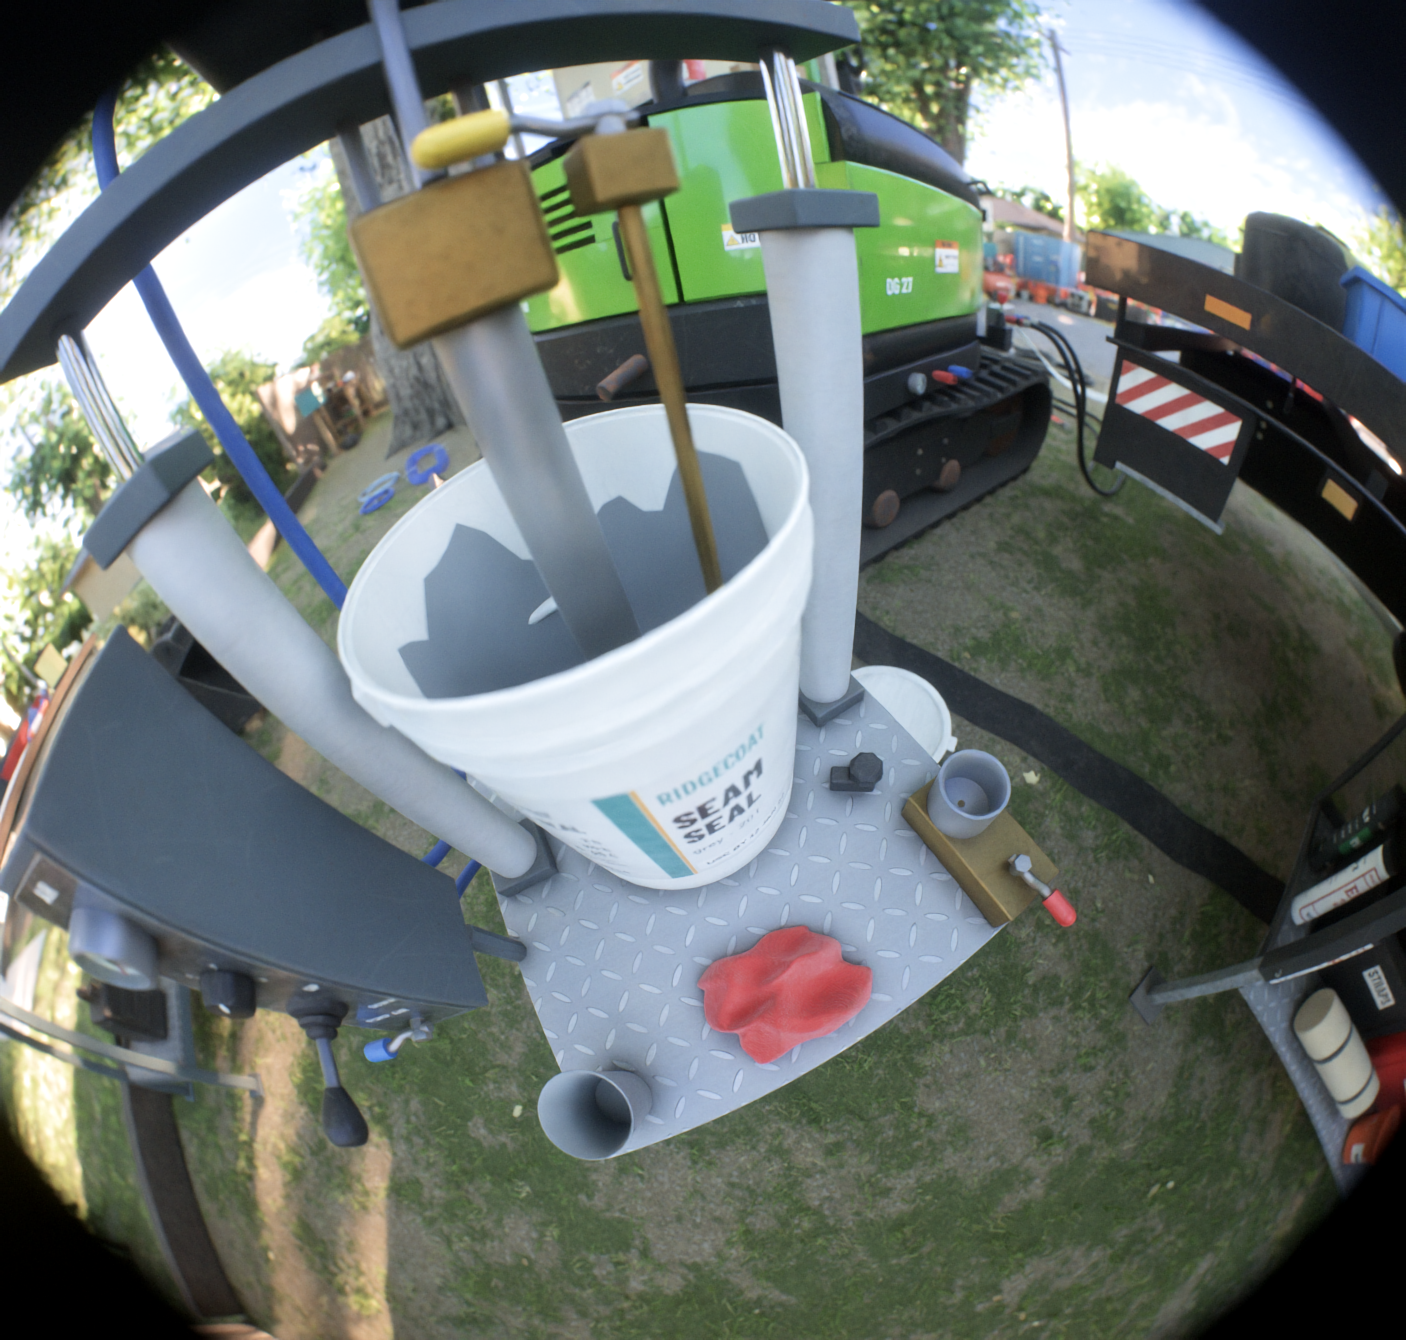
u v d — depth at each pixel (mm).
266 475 203
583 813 261
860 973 348
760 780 330
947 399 1058
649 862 353
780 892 431
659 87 435
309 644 225
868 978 342
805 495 214
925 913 386
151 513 109
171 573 133
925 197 605
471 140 80
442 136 73
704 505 246
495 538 385
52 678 446
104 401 71
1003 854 364
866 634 1177
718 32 84
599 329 835
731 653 200
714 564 276
